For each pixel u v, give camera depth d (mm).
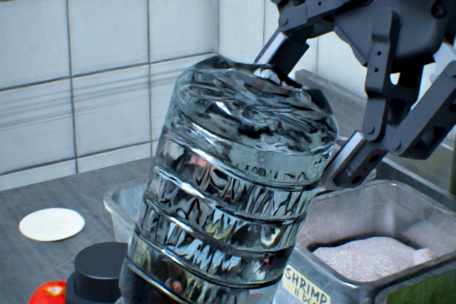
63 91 1531
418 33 450
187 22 1615
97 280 743
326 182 483
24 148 1528
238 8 1563
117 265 760
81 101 1556
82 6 1494
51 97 1522
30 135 1526
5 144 1506
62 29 1489
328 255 880
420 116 443
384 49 457
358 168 474
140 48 1583
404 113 473
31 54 1474
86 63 1536
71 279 785
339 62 1343
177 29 1609
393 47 457
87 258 770
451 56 442
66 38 1499
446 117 445
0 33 1431
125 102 1605
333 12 489
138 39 1574
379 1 469
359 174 480
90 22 1512
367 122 466
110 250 783
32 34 1463
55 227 1102
